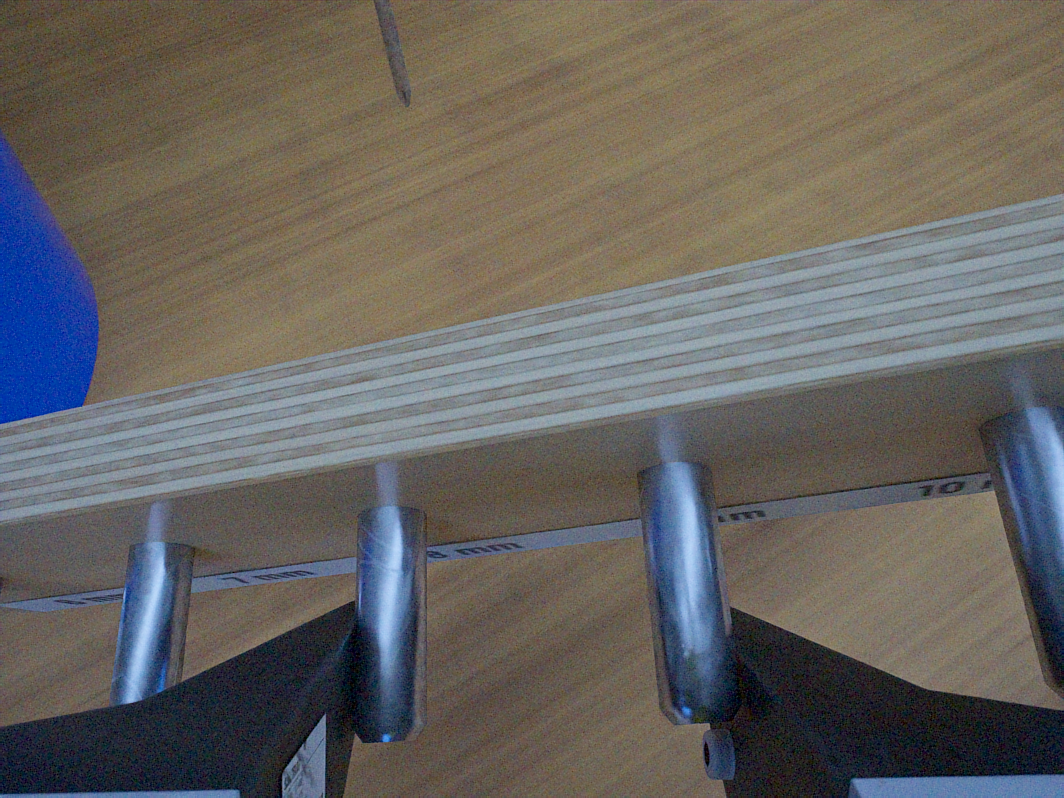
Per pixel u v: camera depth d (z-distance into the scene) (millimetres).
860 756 76
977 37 353
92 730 80
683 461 107
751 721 98
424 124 340
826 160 315
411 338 104
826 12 369
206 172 330
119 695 123
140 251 307
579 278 288
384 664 111
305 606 226
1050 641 89
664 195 309
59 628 227
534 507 124
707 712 96
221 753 75
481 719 207
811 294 88
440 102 347
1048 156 310
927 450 108
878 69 344
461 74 358
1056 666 88
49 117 356
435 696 211
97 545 132
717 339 90
